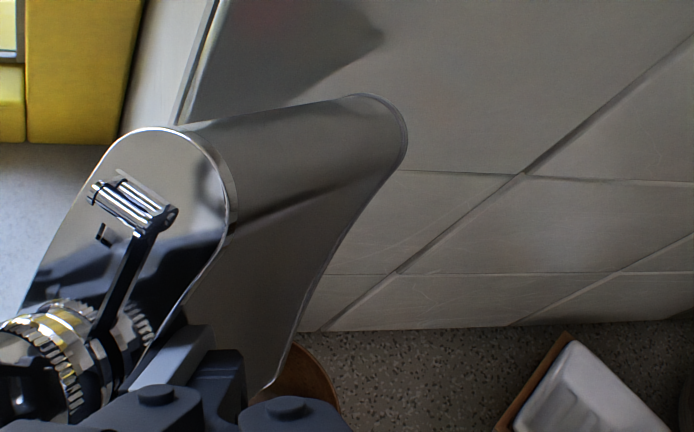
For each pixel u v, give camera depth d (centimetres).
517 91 29.8
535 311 64.9
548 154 35.9
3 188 52.3
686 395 67.3
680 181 40.1
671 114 32.6
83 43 43.1
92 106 49.6
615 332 72.7
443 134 32.7
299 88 28.3
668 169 38.4
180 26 30.2
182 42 29.6
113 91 48.2
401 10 24.4
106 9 40.5
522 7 24.7
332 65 27.1
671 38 26.9
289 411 10.8
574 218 44.0
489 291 57.4
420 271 50.9
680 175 39.3
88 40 42.9
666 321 74.6
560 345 66.5
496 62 27.7
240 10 23.6
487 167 36.3
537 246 48.2
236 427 12.1
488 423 66.7
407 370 66.1
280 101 29.1
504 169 36.7
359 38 25.6
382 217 41.2
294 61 26.6
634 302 65.5
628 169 38.0
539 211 42.4
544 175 37.8
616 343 72.4
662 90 30.5
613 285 59.2
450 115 31.2
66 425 9.7
